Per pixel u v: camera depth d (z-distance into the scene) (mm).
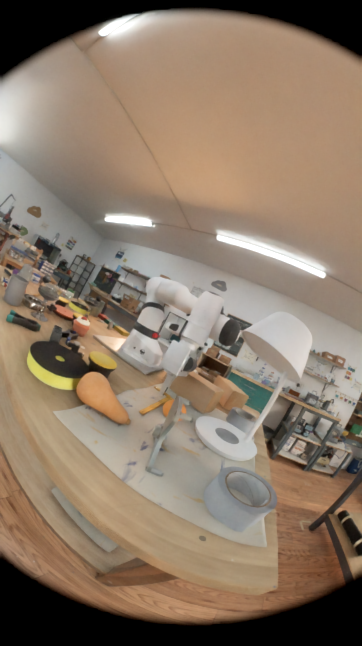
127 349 740
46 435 145
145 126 862
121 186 1905
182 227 2442
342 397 2077
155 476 188
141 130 912
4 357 200
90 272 4411
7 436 345
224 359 2510
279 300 2849
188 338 511
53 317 583
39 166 1589
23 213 2273
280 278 2434
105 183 1917
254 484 199
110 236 4407
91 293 3331
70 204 3071
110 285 4053
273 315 411
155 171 1449
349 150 423
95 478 133
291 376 397
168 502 144
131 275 3949
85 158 1392
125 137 1015
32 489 228
